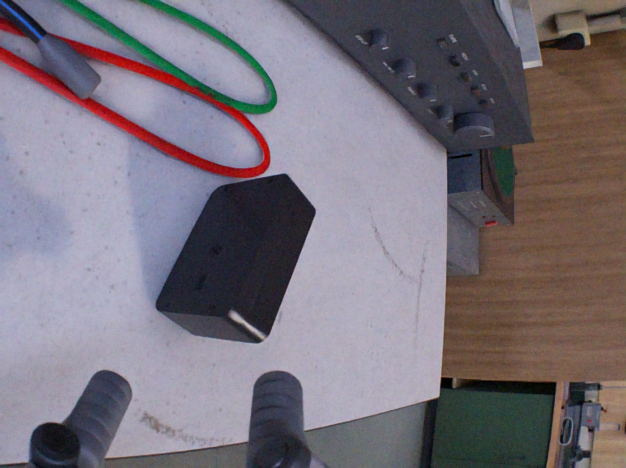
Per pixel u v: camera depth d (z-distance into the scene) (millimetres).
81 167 204
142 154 234
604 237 717
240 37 300
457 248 749
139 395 221
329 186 377
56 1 187
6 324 167
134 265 227
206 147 272
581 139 772
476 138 498
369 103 444
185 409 245
